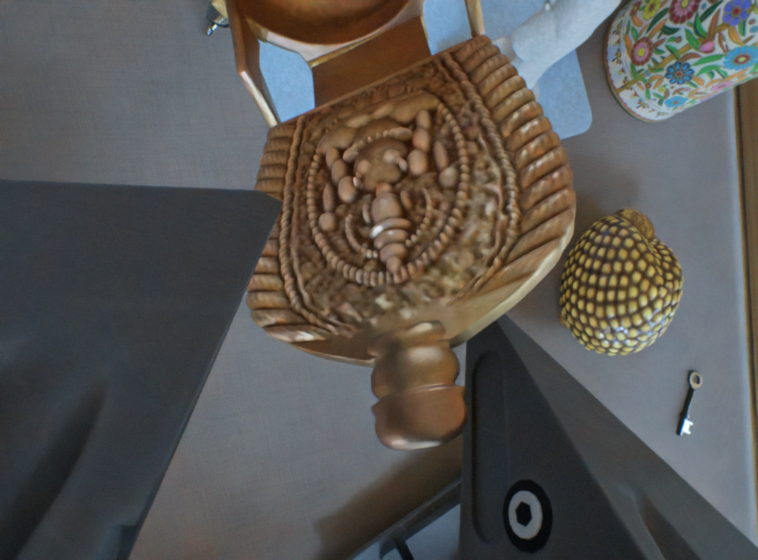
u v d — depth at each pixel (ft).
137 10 0.842
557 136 0.210
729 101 1.391
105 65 0.829
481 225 0.206
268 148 0.299
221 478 0.945
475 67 0.260
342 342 0.203
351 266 0.224
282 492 0.993
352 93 0.296
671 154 1.355
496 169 0.217
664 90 1.146
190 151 0.888
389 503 1.088
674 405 1.424
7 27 0.775
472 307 0.187
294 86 0.943
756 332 3.443
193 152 0.890
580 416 0.175
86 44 0.816
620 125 1.277
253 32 0.308
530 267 0.183
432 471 1.125
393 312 0.201
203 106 0.891
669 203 1.364
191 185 0.892
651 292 1.007
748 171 3.295
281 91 0.935
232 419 0.946
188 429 0.916
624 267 1.023
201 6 0.879
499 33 1.111
